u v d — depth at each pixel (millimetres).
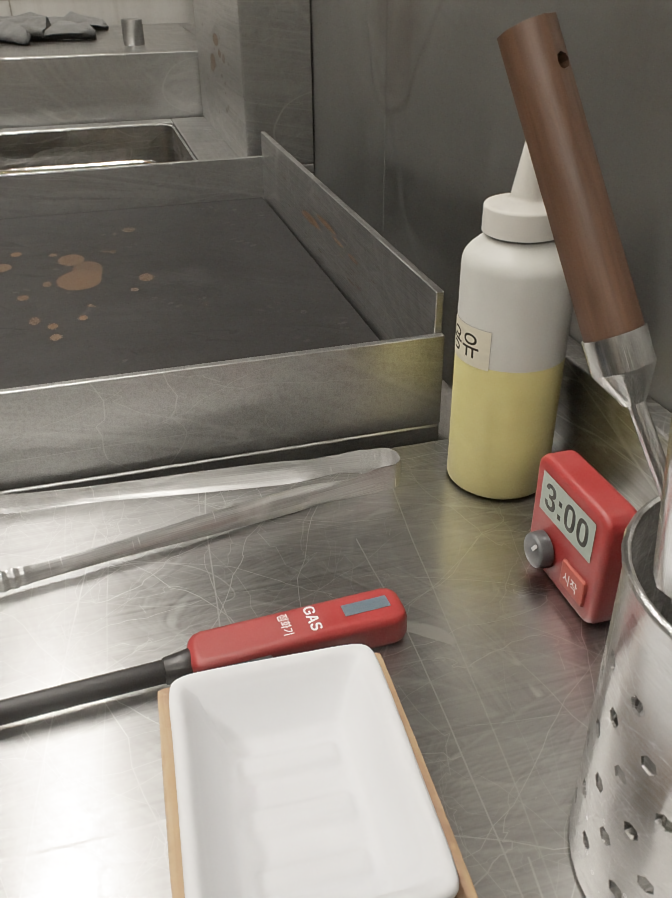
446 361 776
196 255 892
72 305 772
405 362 583
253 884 294
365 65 867
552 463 441
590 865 303
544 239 454
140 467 567
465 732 377
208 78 1305
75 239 944
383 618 413
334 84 981
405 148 794
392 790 307
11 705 374
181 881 280
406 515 519
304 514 521
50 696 378
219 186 1073
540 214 447
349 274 766
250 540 499
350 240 747
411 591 459
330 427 593
